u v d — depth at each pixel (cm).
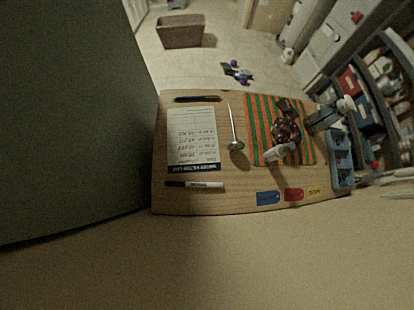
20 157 5.5
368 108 62.1
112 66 18.9
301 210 26.7
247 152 33.8
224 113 36.0
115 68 20.0
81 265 6.6
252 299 5.3
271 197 31.4
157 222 24.1
